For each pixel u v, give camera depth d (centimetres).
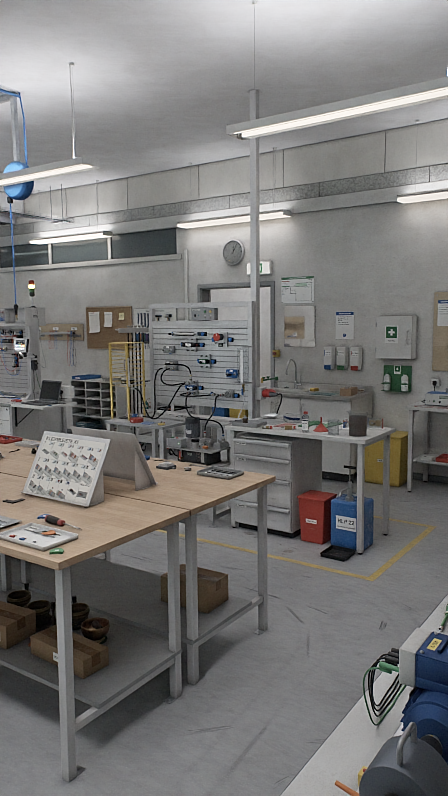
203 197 807.8
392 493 636.3
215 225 803.3
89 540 252.9
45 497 309.9
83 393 949.0
